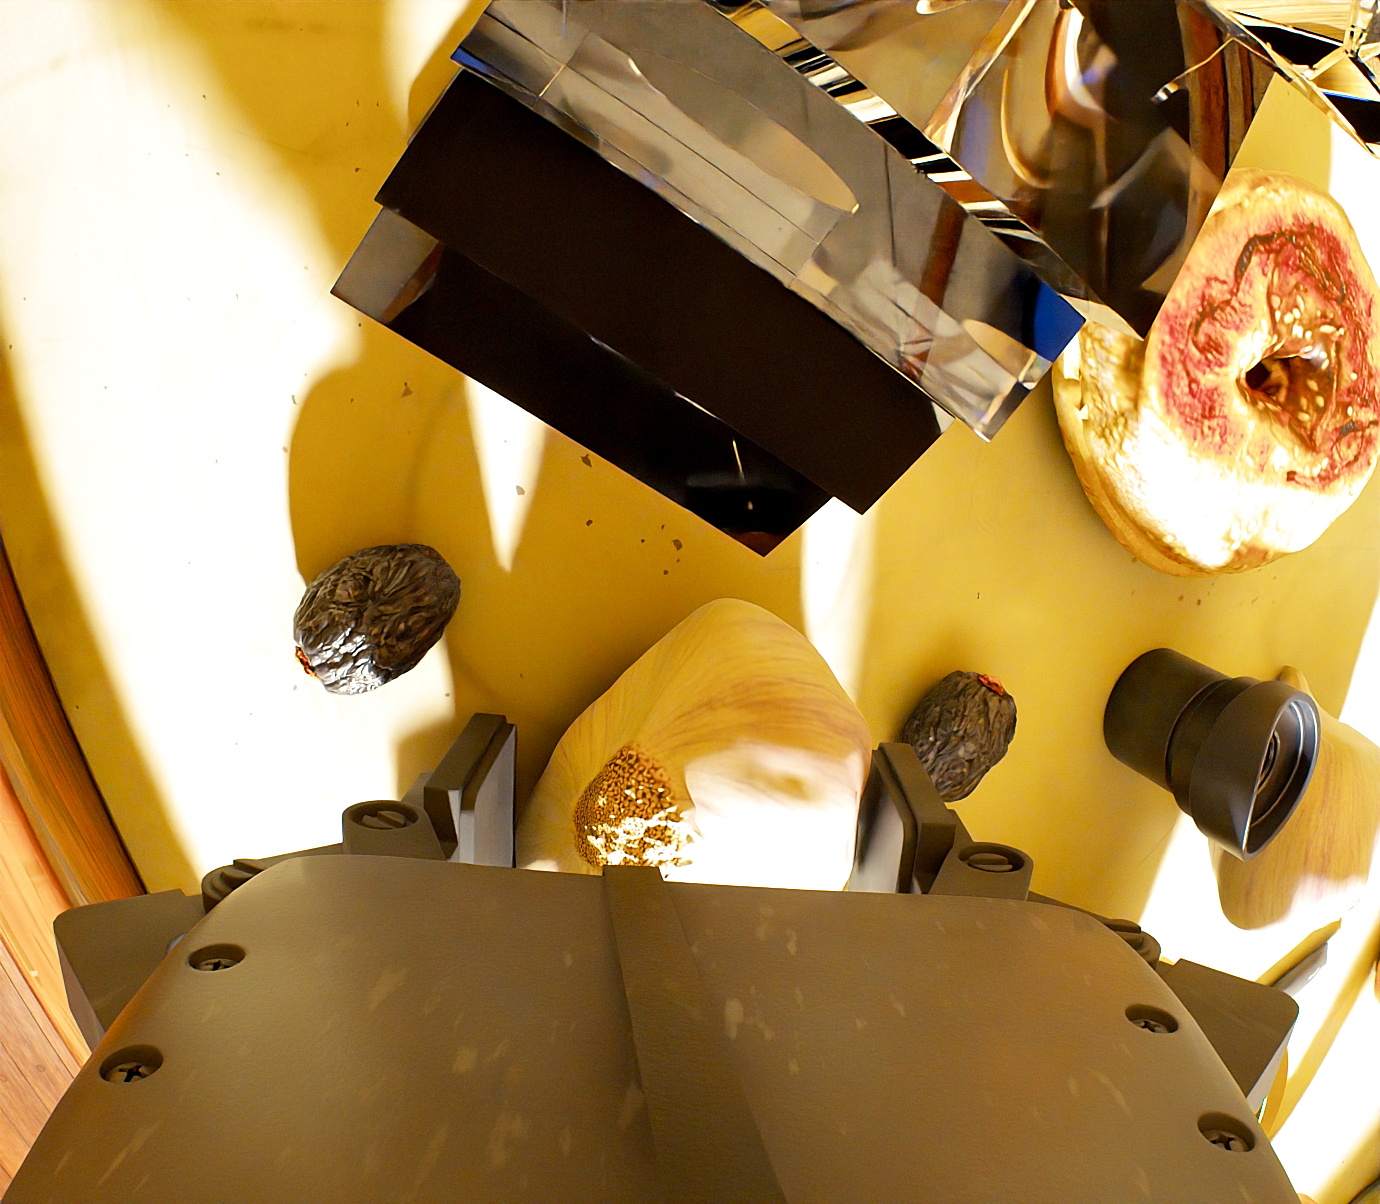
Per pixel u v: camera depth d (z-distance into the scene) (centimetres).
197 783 17.7
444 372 17.3
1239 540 19.5
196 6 14.2
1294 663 26.1
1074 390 19.5
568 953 8.9
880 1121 6.6
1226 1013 10.9
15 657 15.0
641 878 11.0
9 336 14.7
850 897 11.1
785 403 11.1
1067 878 25.0
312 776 18.4
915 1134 6.4
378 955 8.6
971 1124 6.6
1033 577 22.2
